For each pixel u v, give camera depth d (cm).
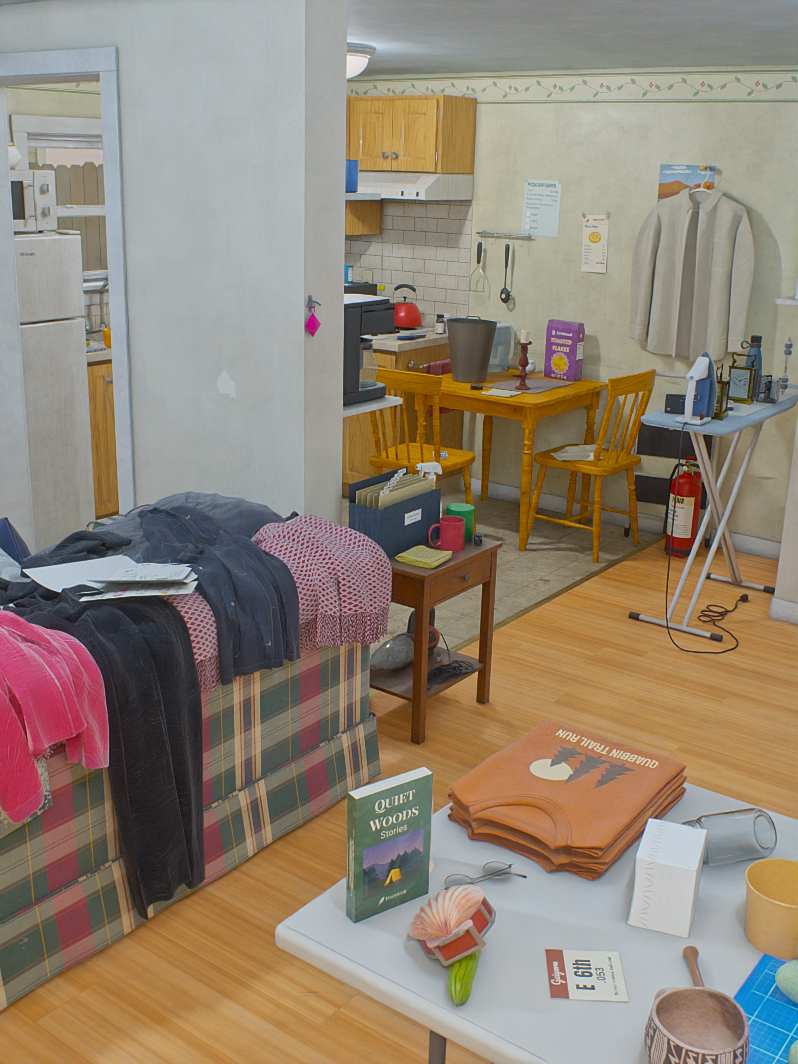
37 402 508.9
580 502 587.5
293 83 318.0
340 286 345.6
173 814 268.9
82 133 579.3
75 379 522.9
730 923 163.4
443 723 383.3
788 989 144.9
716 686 415.8
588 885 171.8
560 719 388.0
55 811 250.8
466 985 145.9
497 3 348.4
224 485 368.8
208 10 327.5
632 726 384.2
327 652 318.8
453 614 477.5
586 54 489.5
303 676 312.3
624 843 175.7
